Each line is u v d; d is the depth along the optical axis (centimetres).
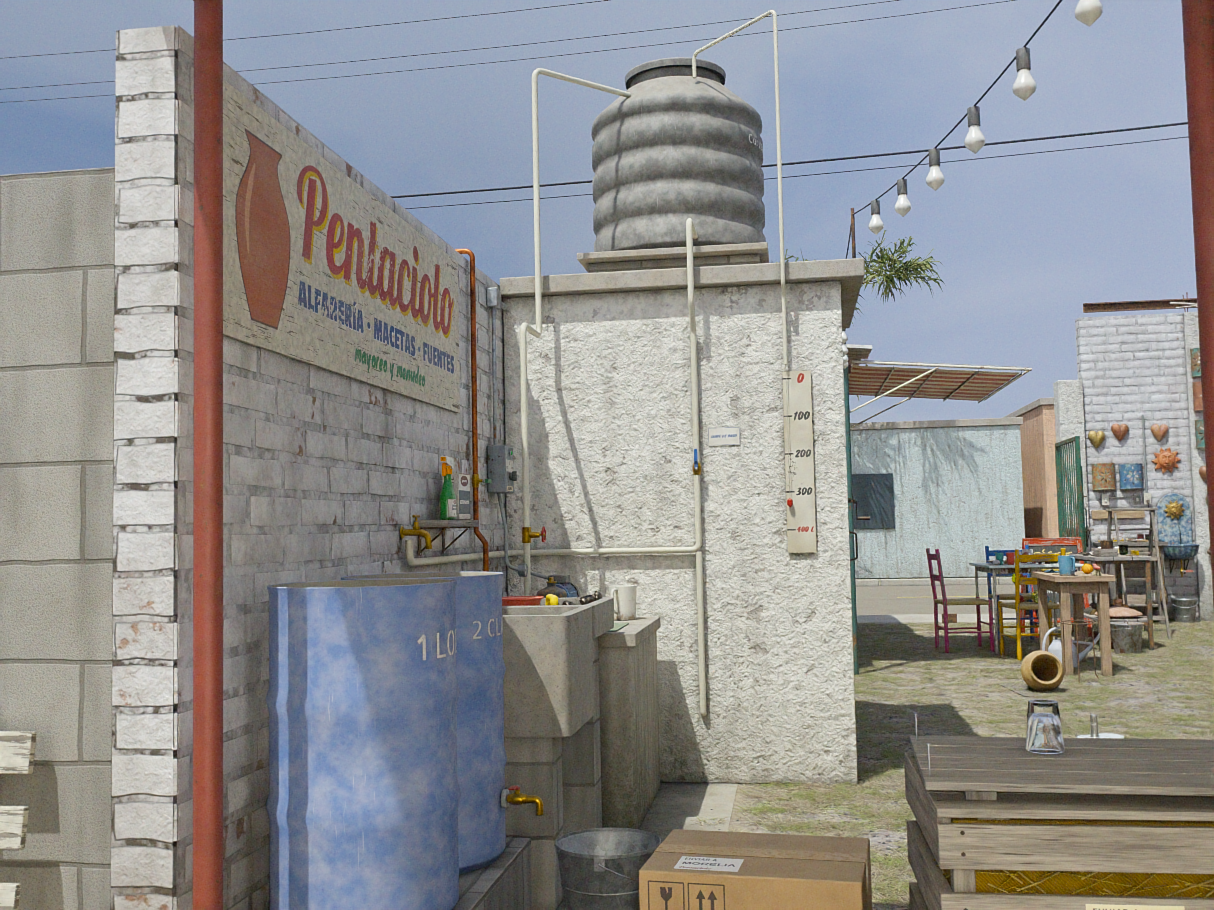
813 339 513.6
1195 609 1227.3
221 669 244.5
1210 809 149.9
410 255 403.7
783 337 511.9
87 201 256.8
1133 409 1274.0
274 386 297.2
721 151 554.2
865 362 874.4
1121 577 1070.5
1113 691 756.6
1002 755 174.4
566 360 530.2
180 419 251.1
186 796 249.2
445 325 442.3
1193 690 745.9
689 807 466.2
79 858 248.0
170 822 245.4
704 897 181.3
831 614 505.4
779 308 516.7
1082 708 688.9
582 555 523.7
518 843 334.0
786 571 509.5
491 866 311.7
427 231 428.4
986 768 165.4
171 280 252.6
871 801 468.6
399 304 390.5
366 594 260.3
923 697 743.9
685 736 512.0
